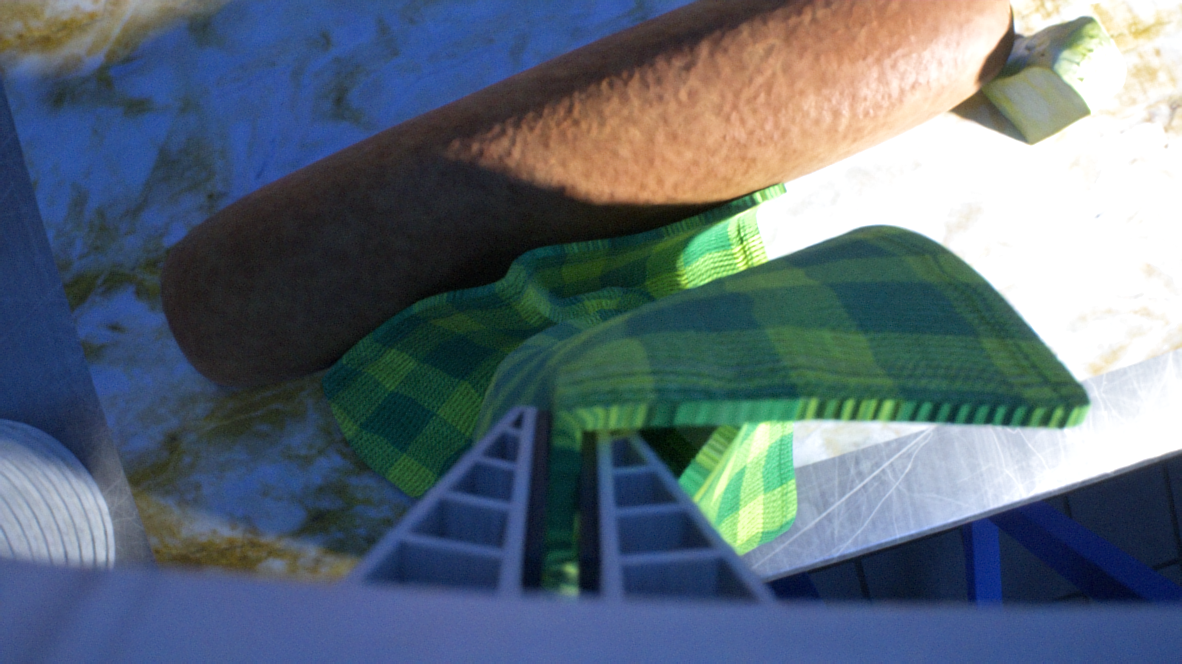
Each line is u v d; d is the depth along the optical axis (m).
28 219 0.333
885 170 0.313
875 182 0.313
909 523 0.325
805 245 0.317
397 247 0.271
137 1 0.321
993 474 0.322
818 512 0.327
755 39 0.260
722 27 0.262
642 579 0.083
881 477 0.324
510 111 0.269
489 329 0.287
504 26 0.315
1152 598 0.630
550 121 0.265
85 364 0.337
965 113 0.309
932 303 0.135
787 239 0.317
